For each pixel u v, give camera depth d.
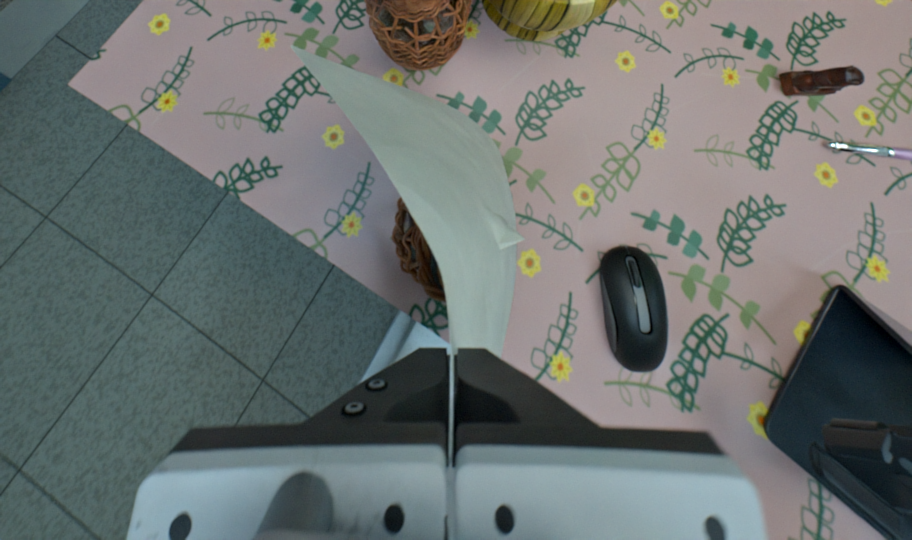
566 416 0.101
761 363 0.428
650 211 0.463
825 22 0.535
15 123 1.134
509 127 0.483
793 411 0.412
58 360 0.996
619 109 0.493
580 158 0.476
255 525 0.068
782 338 0.435
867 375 0.423
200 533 0.068
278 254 1.068
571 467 0.070
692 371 0.423
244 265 1.058
